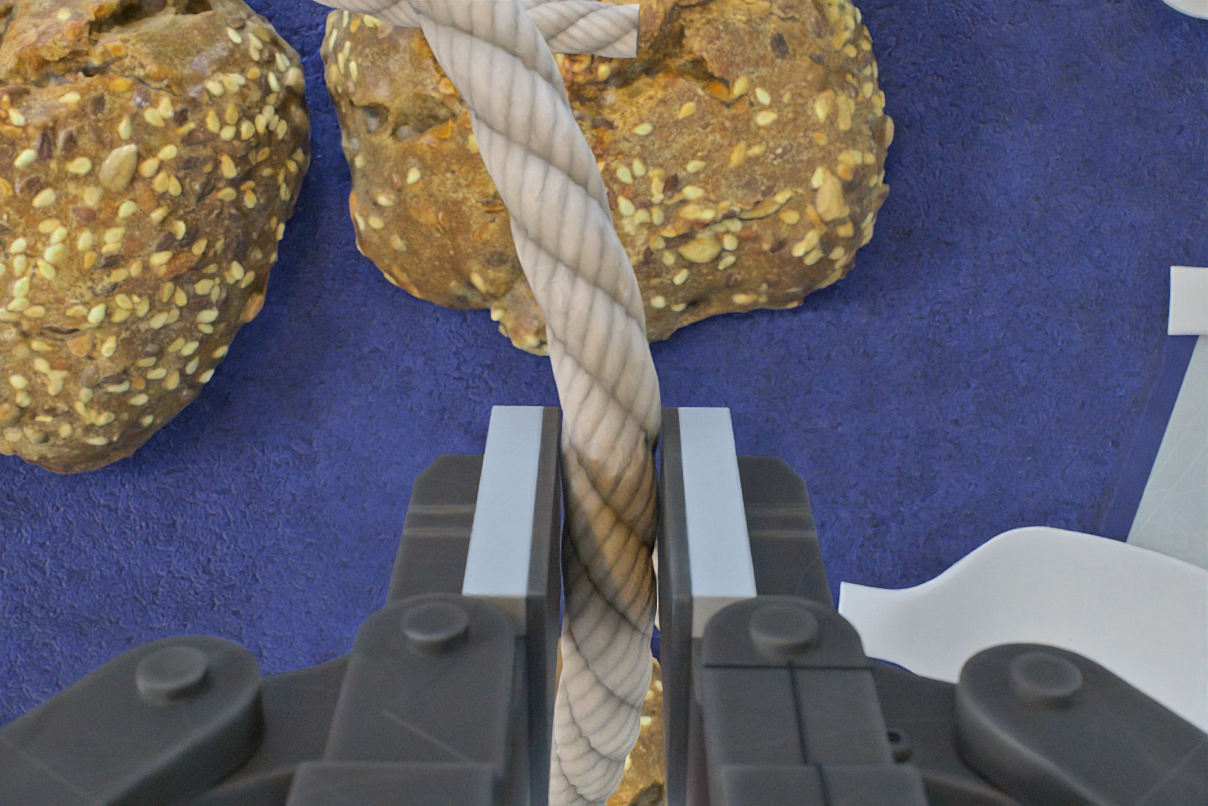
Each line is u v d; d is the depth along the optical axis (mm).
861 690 110
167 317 305
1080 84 338
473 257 315
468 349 335
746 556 128
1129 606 338
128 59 297
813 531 139
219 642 115
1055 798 103
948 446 339
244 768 110
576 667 159
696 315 331
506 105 140
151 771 102
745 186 306
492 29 141
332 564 336
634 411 145
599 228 142
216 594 335
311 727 114
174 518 334
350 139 321
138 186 296
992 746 107
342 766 95
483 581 124
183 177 299
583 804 178
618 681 159
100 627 334
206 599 335
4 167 289
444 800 92
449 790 93
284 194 317
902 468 339
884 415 339
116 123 293
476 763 103
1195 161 339
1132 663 339
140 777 101
